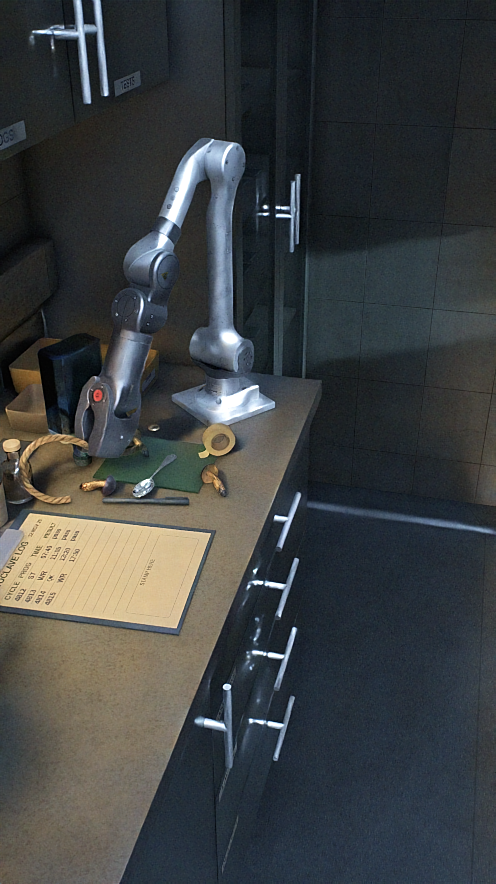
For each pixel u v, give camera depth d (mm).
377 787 1981
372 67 2183
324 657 2329
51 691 1064
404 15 2105
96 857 876
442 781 1994
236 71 1527
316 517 2869
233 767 1481
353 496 2869
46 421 1575
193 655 1114
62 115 1149
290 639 1721
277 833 1884
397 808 1934
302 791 1973
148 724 1020
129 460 1507
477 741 2089
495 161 2222
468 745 2080
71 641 1137
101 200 1699
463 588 2563
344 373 2643
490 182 2252
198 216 1665
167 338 1821
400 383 2612
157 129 1598
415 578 2603
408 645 2365
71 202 1718
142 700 1051
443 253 2378
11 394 1726
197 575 1245
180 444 1552
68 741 1000
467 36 2094
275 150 1907
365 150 2291
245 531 1338
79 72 1181
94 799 934
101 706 1044
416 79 2171
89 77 1213
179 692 1062
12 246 1700
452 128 2208
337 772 2016
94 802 931
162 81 1486
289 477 1530
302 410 1663
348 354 2607
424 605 2501
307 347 2630
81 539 1317
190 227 1680
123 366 1374
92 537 1321
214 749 1311
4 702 1050
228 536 1327
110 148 1640
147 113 1588
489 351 2488
